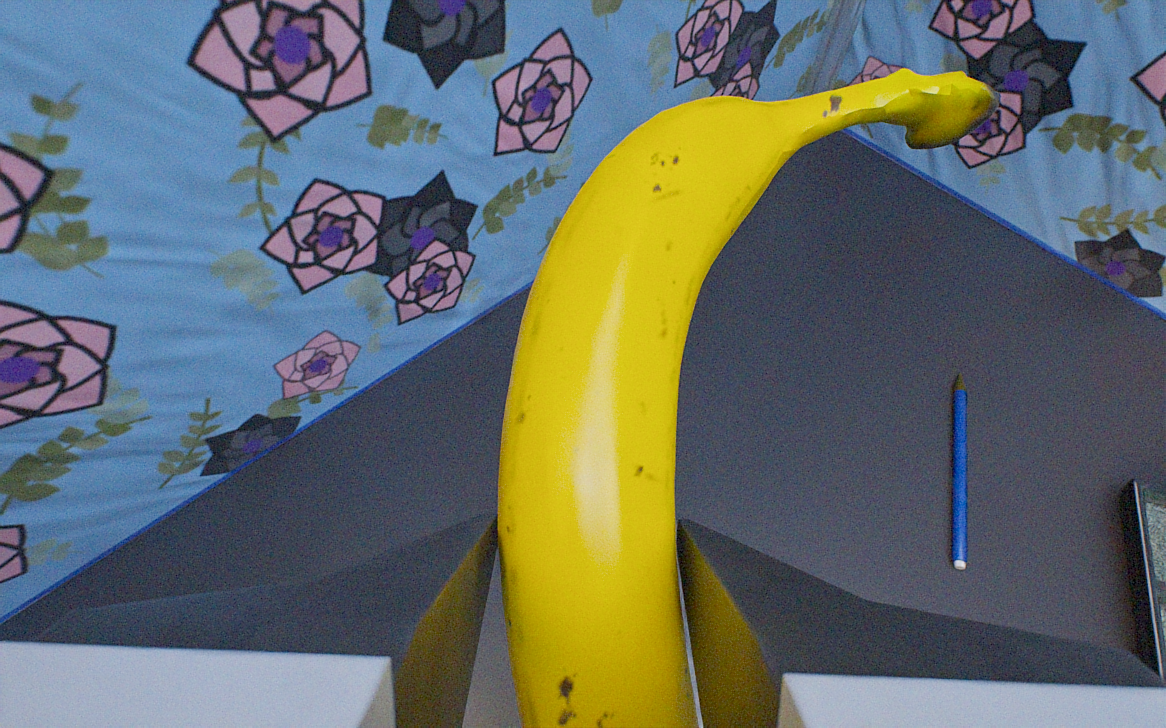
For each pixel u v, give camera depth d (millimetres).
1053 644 61
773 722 55
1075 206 476
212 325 326
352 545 390
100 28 214
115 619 62
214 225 290
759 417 433
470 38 313
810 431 426
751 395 443
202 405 359
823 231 528
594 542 96
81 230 253
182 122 251
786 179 564
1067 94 440
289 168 295
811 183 560
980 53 468
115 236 264
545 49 349
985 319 475
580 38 361
